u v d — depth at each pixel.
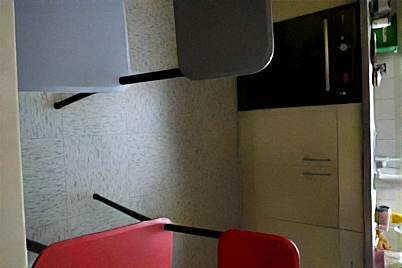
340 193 1.713
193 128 1.677
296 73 1.829
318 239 1.799
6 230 0.202
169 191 1.482
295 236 1.885
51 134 0.961
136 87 1.299
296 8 1.822
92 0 0.596
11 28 0.207
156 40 1.418
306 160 1.788
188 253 1.611
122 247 0.652
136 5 1.306
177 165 1.543
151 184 1.370
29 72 0.487
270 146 1.965
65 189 1.000
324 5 1.723
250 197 2.140
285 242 0.630
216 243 1.876
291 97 1.854
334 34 1.701
